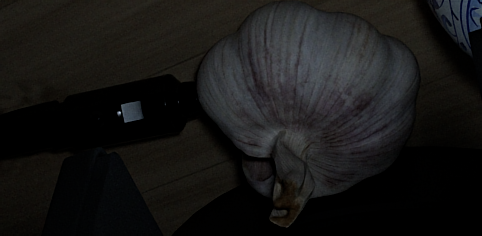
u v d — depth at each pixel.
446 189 0.376
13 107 0.385
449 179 0.379
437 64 0.364
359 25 0.329
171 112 0.361
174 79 0.366
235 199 0.403
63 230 0.173
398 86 0.331
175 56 0.366
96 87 0.377
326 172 0.339
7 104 0.385
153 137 0.393
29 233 0.433
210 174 0.405
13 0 0.353
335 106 0.324
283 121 0.330
